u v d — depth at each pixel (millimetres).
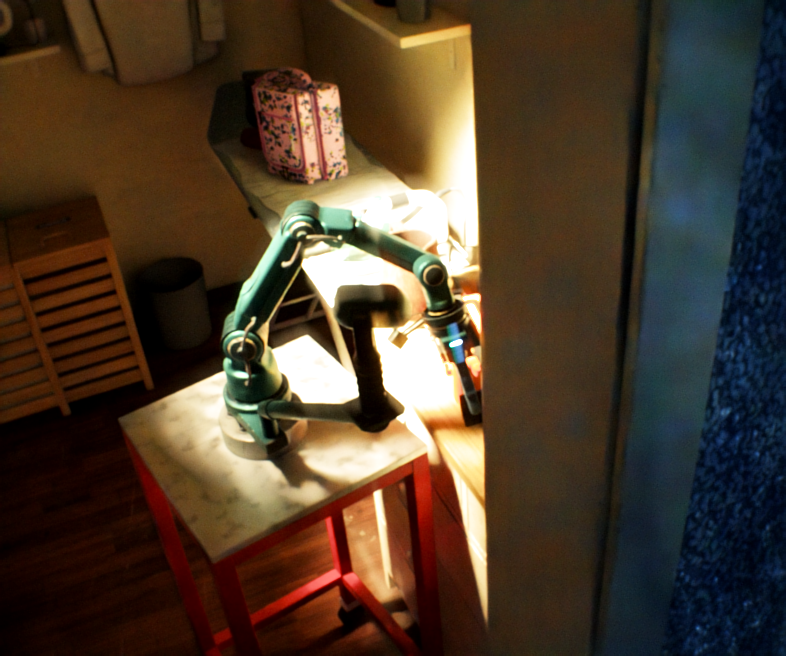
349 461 1498
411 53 2306
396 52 2397
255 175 2450
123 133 3064
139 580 2452
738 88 396
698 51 376
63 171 3044
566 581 625
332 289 1994
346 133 2632
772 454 590
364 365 1050
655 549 568
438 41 2134
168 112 3092
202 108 3135
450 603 1832
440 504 1683
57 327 2897
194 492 1463
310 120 2269
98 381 3048
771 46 406
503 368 618
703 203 424
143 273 3273
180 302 3186
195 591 1903
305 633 2278
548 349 545
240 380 1453
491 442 683
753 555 655
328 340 3306
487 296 607
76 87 2917
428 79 2256
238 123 2766
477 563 1578
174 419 1617
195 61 2886
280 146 2333
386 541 2224
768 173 450
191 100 3103
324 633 2275
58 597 2416
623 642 616
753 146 434
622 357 477
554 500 604
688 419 509
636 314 450
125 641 2287
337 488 1450
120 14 2672
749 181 445
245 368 1452
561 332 522
